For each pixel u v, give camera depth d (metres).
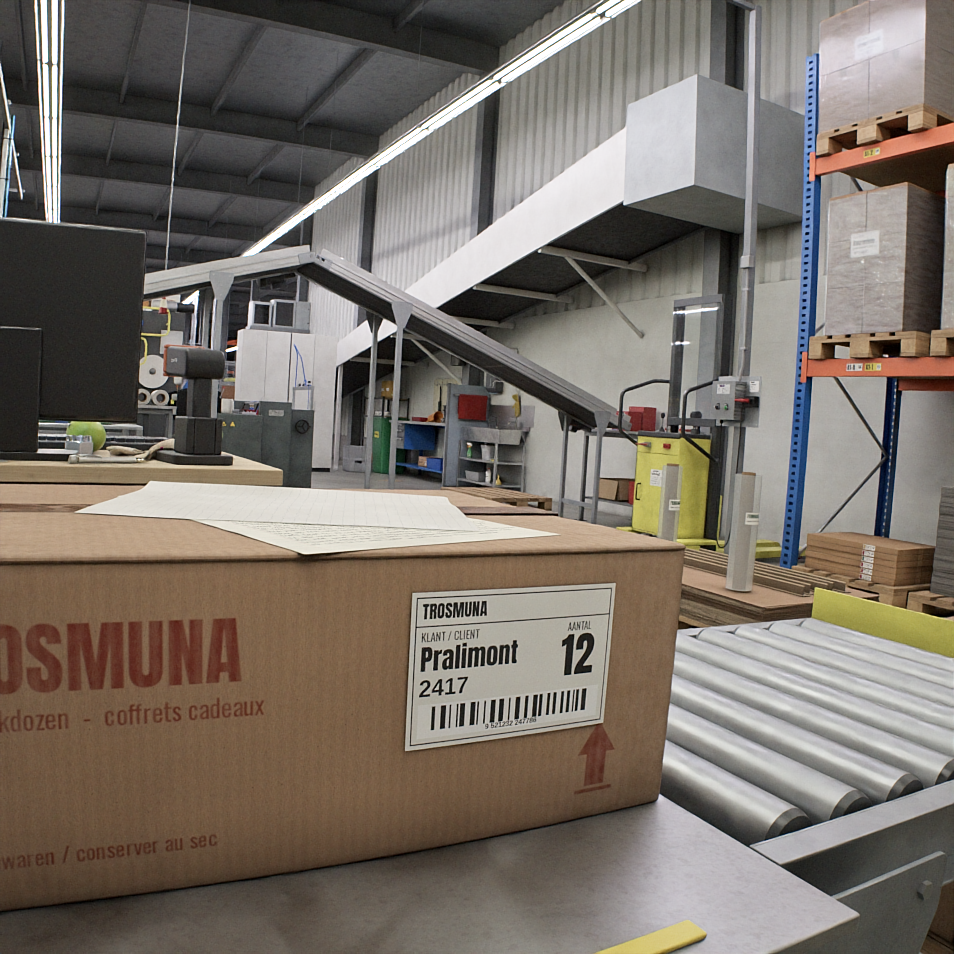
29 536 0.437
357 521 0.584
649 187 6.649
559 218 7.861
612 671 0.554
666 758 0.688
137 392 1.289
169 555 0.417
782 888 0.468
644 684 0.569
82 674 0.401
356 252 17.246
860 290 4.778
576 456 10.023
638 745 0.573
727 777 0.639
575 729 0.546
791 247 7.067
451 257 9.973
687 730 0.768
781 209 6.623
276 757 0.453
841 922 0.431
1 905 0.391
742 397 5.375
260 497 0.704
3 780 0.387
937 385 5.402
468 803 0.514
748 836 0.586
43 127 8.363
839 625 1.294
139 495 0.667
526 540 0.548
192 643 0.426
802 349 5.247
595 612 0.541
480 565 0.500
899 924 0.573
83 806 0.406
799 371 5.272
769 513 7.282
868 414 6.330
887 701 0.887
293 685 0.454
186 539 0.467
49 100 7.577
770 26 7.158
